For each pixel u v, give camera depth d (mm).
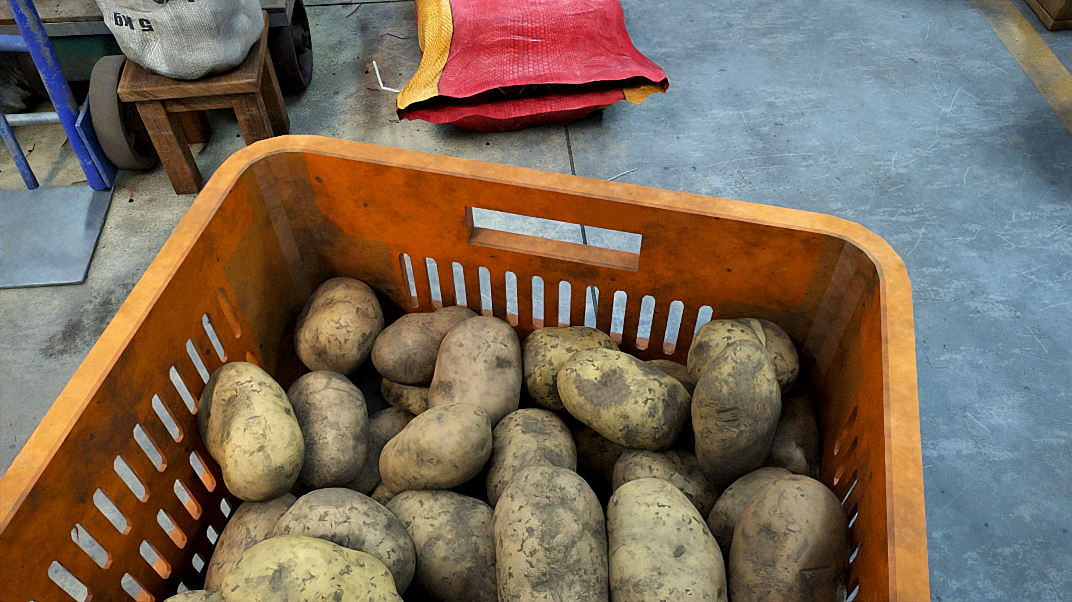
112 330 431
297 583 369
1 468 1084
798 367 509
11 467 382
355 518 424
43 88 1478
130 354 429
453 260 563
